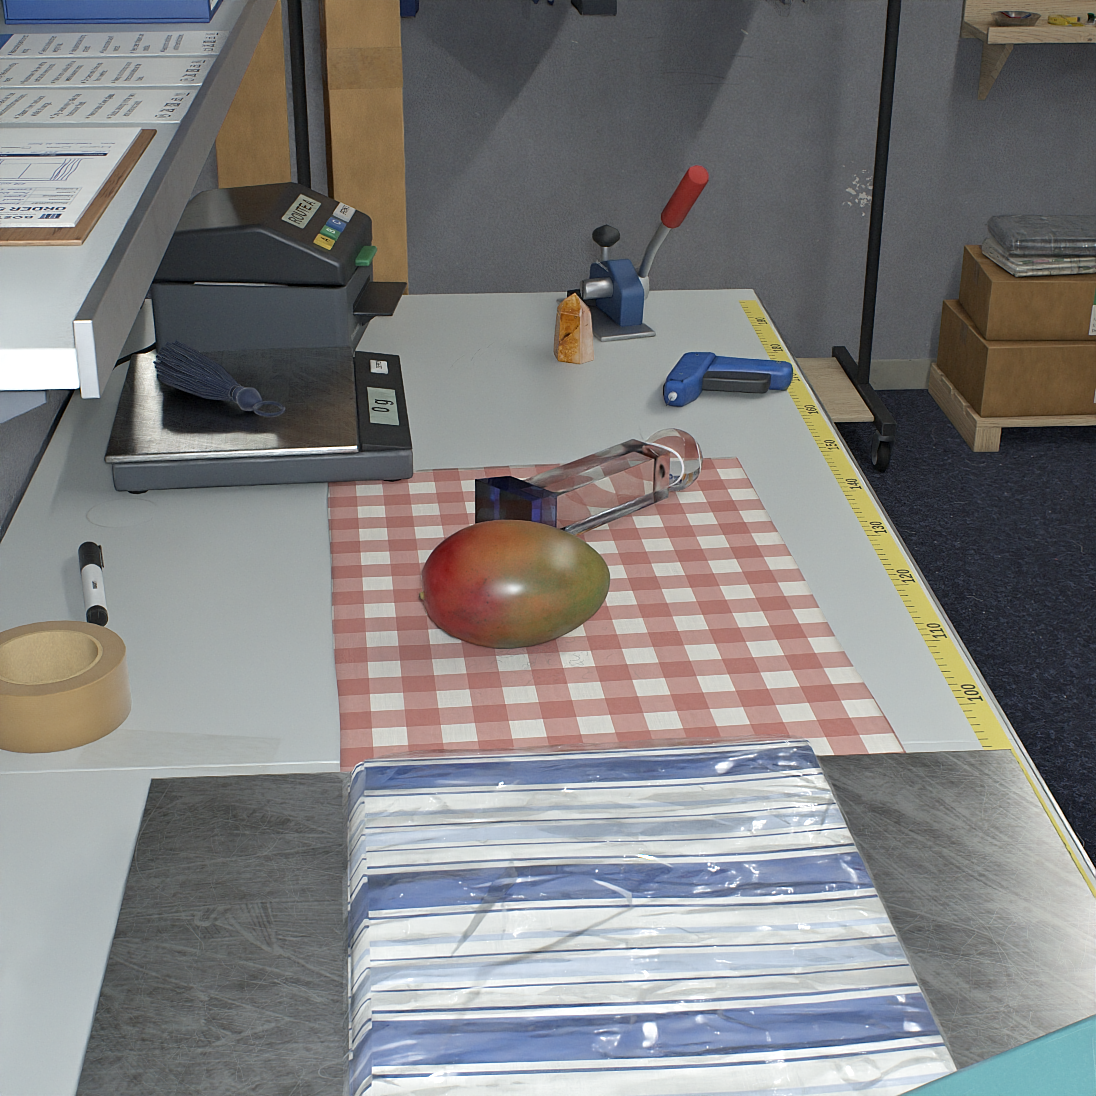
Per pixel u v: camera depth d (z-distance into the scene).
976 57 4.158
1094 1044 0.567
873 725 1.309
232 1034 0.924
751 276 4.347
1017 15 4.055
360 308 2.024
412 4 3.497
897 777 1.148
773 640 1.428
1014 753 1.277
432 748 1.278
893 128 4.216
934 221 4.319
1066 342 4.058
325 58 2.183
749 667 1.388
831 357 4.331
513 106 4.133
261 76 2.169
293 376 1.849
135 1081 0.893
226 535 1.606
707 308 2.212
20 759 1.265
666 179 4.230
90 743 1.285
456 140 4.157
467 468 1.744
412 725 1.307
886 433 3.926
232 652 1.409
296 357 1.902
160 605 1.481
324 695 1.348
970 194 4.297
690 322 2.162
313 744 1.285
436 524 1.627
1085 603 3.427
